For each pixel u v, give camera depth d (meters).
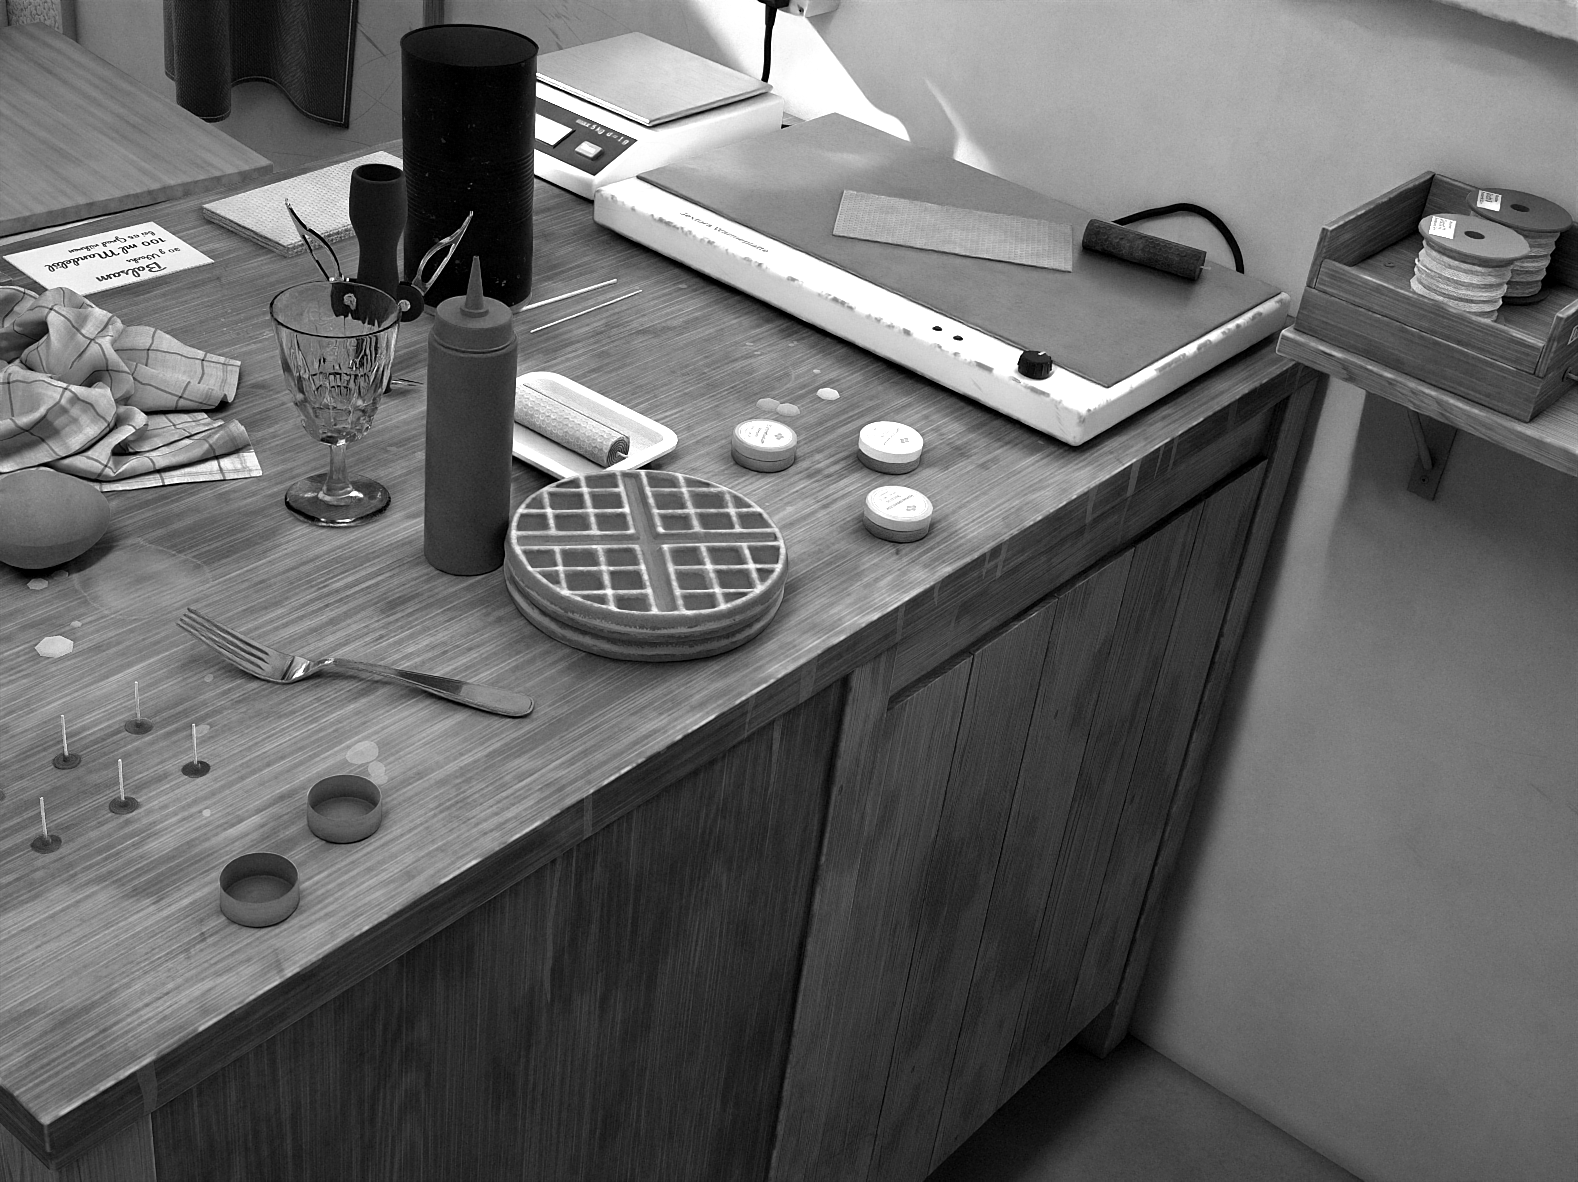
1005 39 1.825
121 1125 0.904
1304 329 1.513
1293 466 1.795
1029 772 1.622
